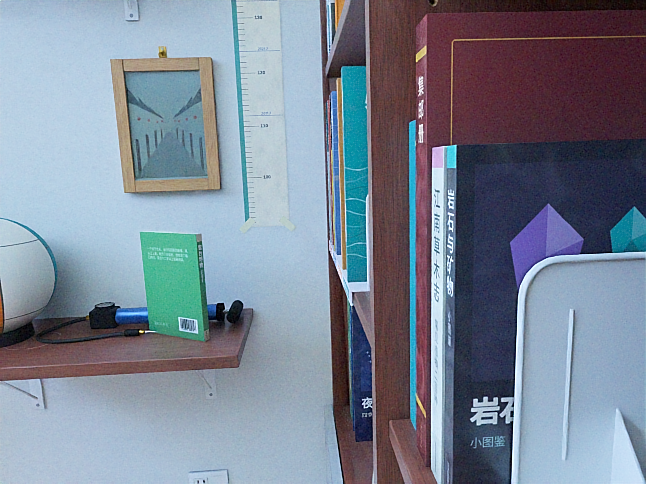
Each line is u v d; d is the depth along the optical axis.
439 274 0.274
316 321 0.998
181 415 1.014
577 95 0.279
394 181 0.345
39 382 0.978
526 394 0.263
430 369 0.302
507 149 0.242
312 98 0.922
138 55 0.890
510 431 0.269
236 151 0.930
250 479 1.049
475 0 0.328
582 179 0.247
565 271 0.252
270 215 0.954
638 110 0.283
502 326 0.258
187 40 0.891
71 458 1.015
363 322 0.476
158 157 0.911
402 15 0.326
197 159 0.916
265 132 0.926
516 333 0.259
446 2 0.327
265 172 0.939
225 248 0.960
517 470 0.268
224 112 0.916
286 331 0.997
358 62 0.756
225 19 0.889
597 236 0.253
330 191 0.862
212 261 0.963
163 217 0.942
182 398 1.008
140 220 0.941
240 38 0.895
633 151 0.246
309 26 0.900
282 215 0.955
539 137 0.282
